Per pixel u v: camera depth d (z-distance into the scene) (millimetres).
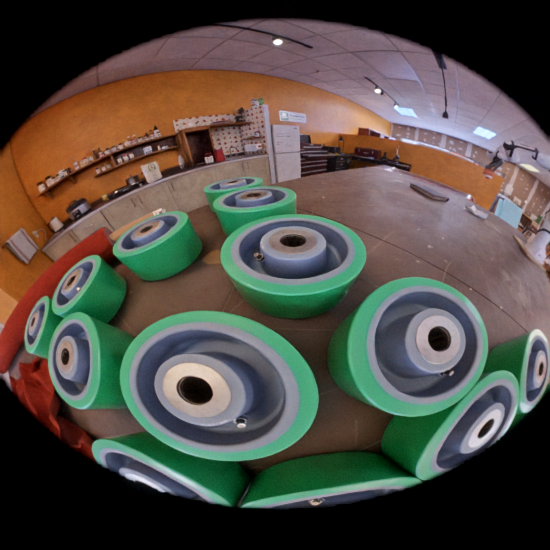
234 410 82
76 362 82
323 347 216
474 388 50
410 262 331
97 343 117
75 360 84
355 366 112
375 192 679
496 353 101
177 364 113
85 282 215
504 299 197
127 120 750
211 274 338
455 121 1205
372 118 3260
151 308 275
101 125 556
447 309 155
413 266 321
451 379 83
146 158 1383
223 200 391
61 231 859
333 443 87
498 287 229
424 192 724
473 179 1681
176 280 329
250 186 468
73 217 905
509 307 175
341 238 251
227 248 238
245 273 200
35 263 529
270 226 292
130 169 1341
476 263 306
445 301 154
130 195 1245
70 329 133
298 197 618
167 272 318
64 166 589
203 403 87
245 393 97
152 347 131
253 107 1352
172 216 356
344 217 485
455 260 323
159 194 1487
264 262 237
